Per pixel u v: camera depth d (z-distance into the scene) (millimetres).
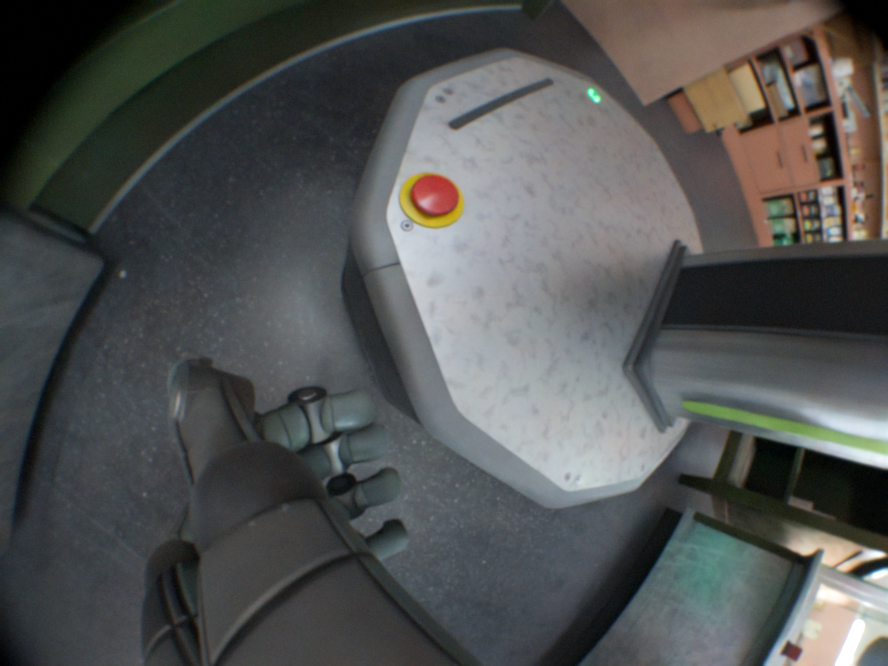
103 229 130
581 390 253
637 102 593
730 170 1210
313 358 357
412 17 229
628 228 257
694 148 848
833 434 123
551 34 380
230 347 290
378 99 287
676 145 747
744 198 1415
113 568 189
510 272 198
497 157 173
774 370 156
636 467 327
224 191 225
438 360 185
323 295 346
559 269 219
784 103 636
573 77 185
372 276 158
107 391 185
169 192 177
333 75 233
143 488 230
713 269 247
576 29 408
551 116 185
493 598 607
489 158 170
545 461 246
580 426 260
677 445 933
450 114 146
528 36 356
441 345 185
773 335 162
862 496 494
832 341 114
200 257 235
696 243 353
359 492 119
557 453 251
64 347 129
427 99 134
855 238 901
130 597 203
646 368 271
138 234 168
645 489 855
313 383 363
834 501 593
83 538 157
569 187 210
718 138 1093
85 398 162
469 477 514
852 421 102
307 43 171
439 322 181
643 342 280
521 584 643
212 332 271
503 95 158
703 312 235
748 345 180
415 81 126
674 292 282
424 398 189
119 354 190
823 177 765
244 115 194
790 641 329
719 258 246
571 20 390
